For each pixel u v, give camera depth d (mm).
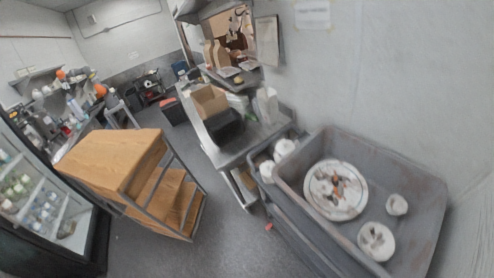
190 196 1218
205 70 1711
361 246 309
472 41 197
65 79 1610
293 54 794
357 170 553
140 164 774
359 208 428
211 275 802
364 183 497
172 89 4532
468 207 225
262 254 900
